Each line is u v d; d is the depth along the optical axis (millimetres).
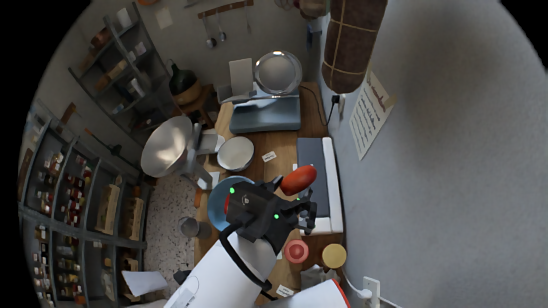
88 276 477
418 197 192
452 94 99
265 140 708
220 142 700
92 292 448
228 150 651
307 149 601
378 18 62
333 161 586
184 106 1211
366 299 320
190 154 442
